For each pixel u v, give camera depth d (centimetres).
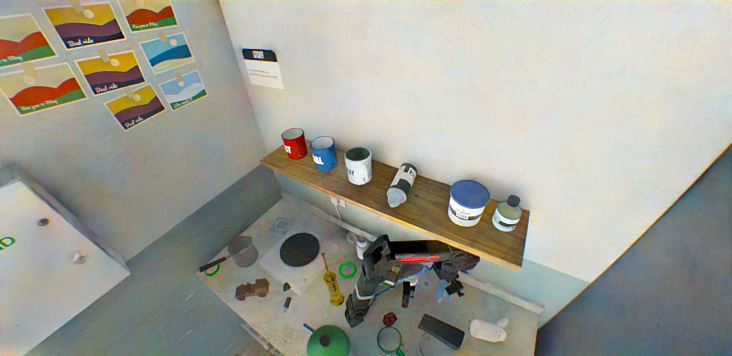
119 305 83.7
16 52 49.3
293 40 78.4
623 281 54.4
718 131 37.3
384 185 79.2
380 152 86.4
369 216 111.6
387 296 97.8
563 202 60.9
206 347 126.0
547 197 62.7
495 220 62.9
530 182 63.1
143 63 72.2
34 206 50.7
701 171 41.4
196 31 82.6
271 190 139.4
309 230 119.1
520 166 62.3
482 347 80.3
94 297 65.6
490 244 59.9
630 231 55.0
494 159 65.3
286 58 84.5
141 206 83.3
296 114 98.8
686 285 37.3
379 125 80.0
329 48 73.1
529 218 69.1
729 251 32.0
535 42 46.1
